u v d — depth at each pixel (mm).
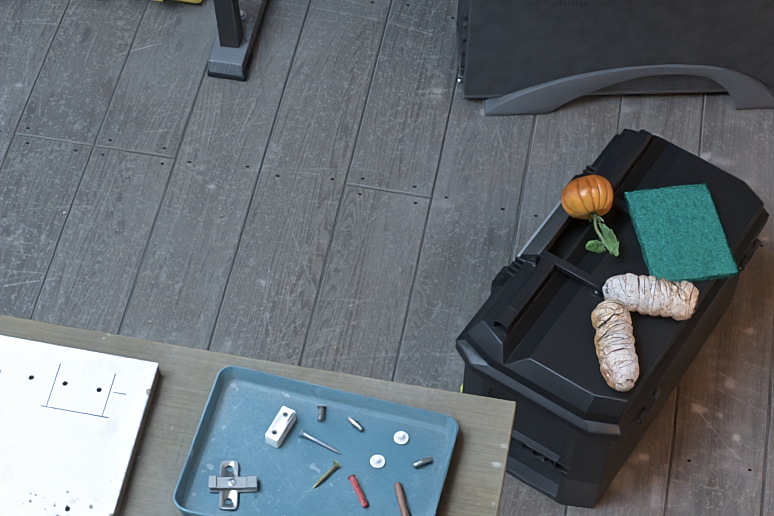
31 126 2765
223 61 2796
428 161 2732
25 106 2795
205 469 1460
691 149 2758
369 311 2560
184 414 1495
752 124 2792
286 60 2856
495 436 1487
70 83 2821
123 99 2801
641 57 2727
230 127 2768
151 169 2714
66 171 2709
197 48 2870
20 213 2658
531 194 2695
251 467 1462
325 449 1473
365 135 2762
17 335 1541
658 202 2317
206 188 2693
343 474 1459
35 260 2605
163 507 1440
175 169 2715
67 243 2625
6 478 1433
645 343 2208
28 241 2626
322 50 2871
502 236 2647
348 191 2694
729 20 2666
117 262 2606
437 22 2914
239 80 2825
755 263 2624
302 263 2610
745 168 2736
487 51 2697
